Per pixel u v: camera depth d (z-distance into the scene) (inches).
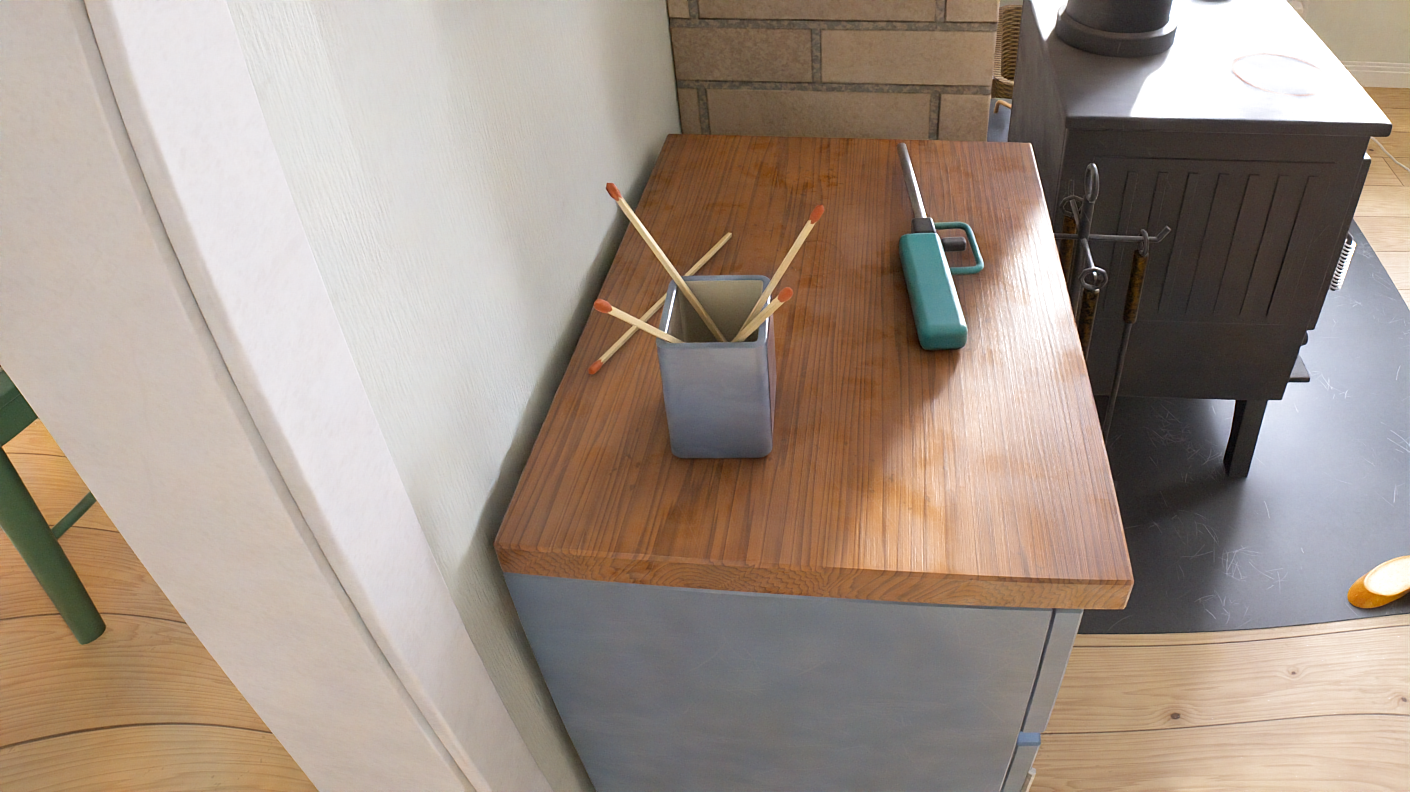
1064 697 47.62
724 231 30.31
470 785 19.86
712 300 22.81
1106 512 20.88
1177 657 49.08
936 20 37.23
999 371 24.70
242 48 13.04
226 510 14.20
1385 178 89.16
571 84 26.95
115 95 10.35
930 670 21.62
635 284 28.11
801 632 21.17
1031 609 20.05
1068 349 25.36
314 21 14.82
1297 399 65.18
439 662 18.07
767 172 33.33
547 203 25.31
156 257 11.31
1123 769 43.55
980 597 19.92
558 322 26.45
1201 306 53.40
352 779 20.25
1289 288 52.22
